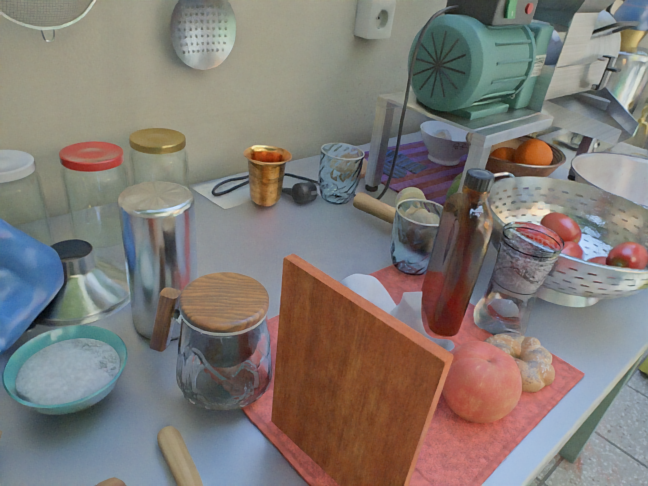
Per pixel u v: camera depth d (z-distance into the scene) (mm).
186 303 463
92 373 488
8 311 553
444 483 469
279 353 451
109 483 425
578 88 1003
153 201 514
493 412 497
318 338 401
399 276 754
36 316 574
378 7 1024
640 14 1566
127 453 466
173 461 445
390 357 349
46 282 577
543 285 710
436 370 322
